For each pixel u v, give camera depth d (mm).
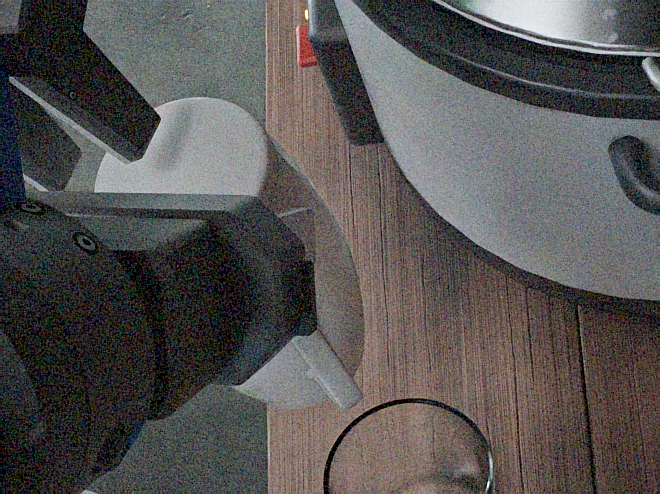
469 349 942
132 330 449
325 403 943
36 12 417
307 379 656
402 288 969
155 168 588
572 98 730
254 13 2015
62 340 417
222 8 2028
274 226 520
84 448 425
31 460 401
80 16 439
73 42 436
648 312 897
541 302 947
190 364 487
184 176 583
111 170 596
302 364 642
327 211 628
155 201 524
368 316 964
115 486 1749
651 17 716
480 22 743
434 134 835
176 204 519
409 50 773
